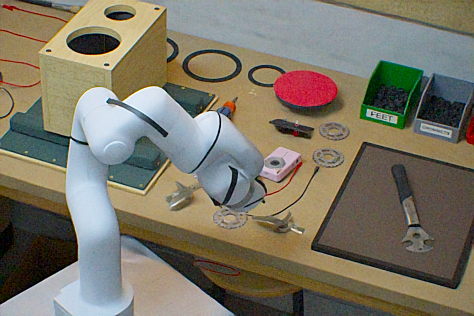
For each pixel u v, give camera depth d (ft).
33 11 9.861
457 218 7.794
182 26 9.628
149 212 7.798
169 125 6.453
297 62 9.346
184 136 6.540
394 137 8.576
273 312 11.049
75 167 6.984
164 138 6.500
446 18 8.550
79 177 7.011
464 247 7.557
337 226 7.689
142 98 6.395
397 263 7.417
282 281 8.448
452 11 8.496
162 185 8.033
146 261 7.865
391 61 9.036
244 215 7.786
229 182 6.845
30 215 11.693
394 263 7.416
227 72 9.193
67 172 7.037
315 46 9.232
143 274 7.762
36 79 9.028
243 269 8.537
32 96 8.841
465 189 8.048
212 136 6.616
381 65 8.976
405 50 8.928
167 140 6.514
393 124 8.653
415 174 8.165
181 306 7.533
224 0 9.315
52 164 8.124
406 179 7.966
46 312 7.441
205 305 7.549
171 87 8.904
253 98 8.916
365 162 8.256
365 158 8.293
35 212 11.636
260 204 7.905
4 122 8.560
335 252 7.486
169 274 7.771
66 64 7.771
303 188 8.059
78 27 8.079
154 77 8.466
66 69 7.797
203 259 8.498
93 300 7.111
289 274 7.792
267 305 11.105
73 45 8.151
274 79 9.136
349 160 8.333
